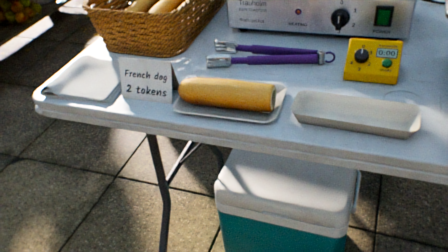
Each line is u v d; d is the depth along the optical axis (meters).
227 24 1.110
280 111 0.800
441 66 0.865
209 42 1.042
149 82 0.851
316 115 0.779
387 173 0.706
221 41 0.977
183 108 0.834
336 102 0.778
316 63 0.907
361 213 1.529
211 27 1.105
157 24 0.935
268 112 0.799
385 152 0.690
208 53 1.000
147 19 0.935
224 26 1.103
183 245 1.489
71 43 2.810
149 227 1.564
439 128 0.723
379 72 0.826
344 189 1.170
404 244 1.419
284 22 1.003
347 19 0.932
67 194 1.736
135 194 1.699
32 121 2.158
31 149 1.984
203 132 0.793
